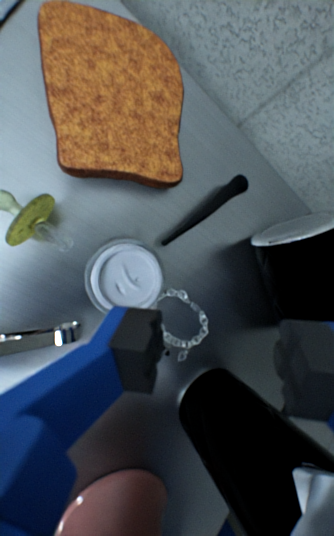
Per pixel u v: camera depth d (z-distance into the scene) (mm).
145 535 187
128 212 202
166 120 181
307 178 275
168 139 184
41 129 171
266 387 289
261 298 271
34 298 180
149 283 173
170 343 225
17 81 162
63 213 182
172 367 233
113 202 196
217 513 279
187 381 242
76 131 156
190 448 252
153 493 222
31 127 168
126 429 220
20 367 180
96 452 211
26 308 178
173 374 235
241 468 150
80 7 149
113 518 191
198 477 261
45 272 181
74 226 186
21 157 168
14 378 179
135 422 223
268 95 212
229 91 229
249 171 247
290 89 196
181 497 254
